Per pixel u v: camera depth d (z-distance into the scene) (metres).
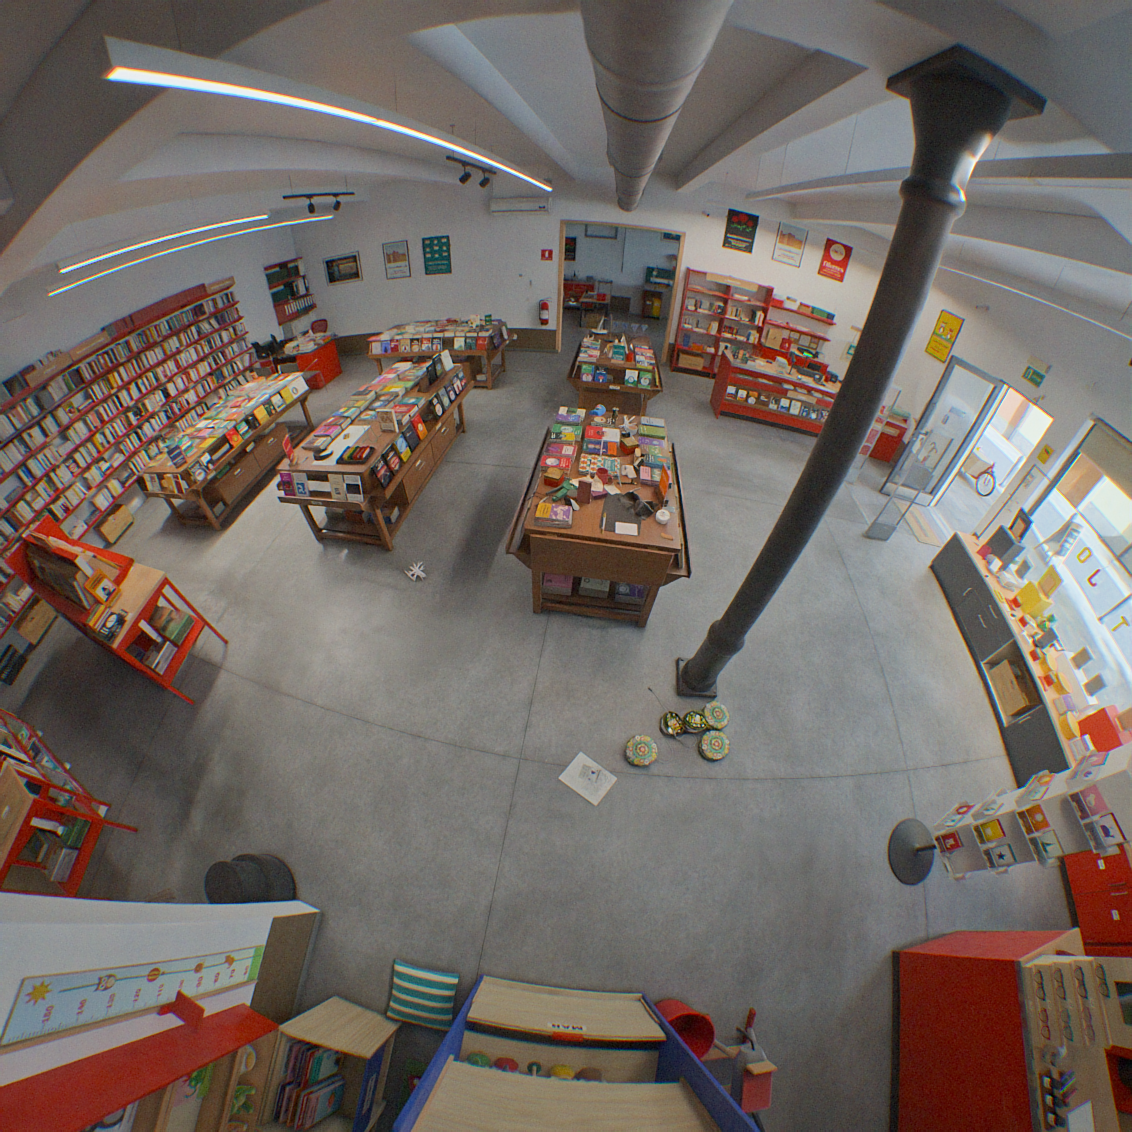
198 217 2.117
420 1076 0.841
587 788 2.056
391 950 1.340
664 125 0.746
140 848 1.319
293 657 2.502
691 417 5.172
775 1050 0.906
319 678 2.415
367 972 1.229
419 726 2.263
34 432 1.845
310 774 1.960
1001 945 0.649
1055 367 1.766
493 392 5.462
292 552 3.211
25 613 2.028
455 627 2.776
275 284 5.038
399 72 0.758
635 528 2.233
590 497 2.337
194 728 1.998
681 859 1.759
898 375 4.558
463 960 1.355
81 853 0.962
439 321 5.378
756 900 1.549
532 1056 0.808
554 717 2.357
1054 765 1.328
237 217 2.146
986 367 2.743
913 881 1.406
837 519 3.821
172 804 1.597
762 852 1.741
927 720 2.190
